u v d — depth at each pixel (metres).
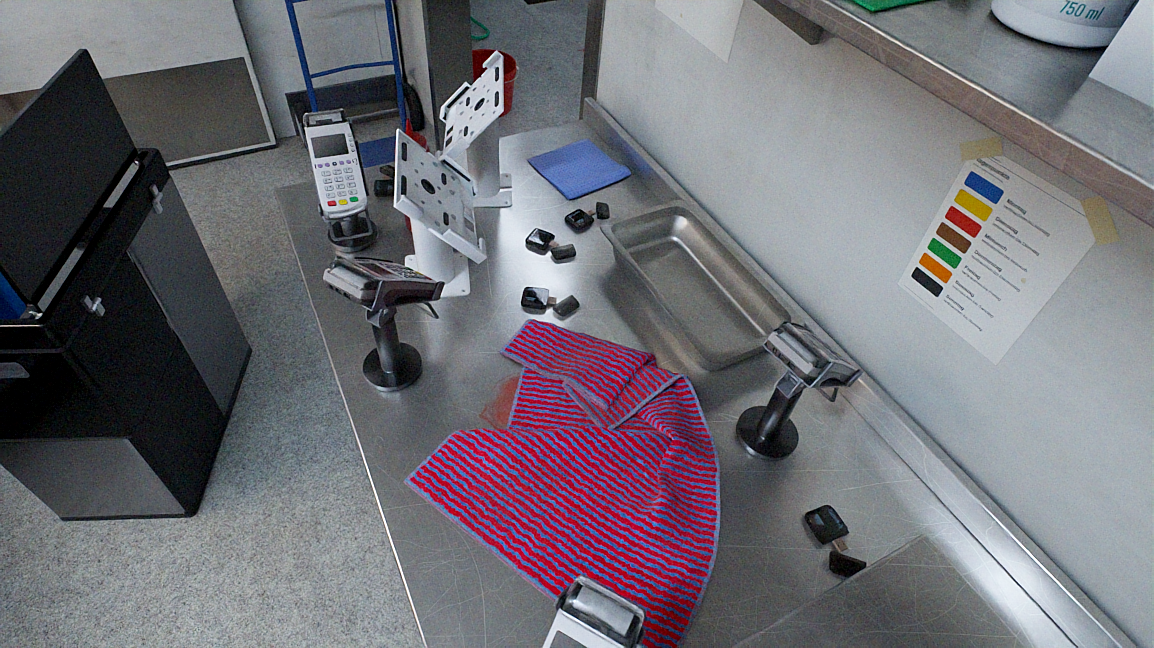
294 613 1.525
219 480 1.741
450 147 1.058
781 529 0.797
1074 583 0.743
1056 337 0.679
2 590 1.527
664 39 1.133
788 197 0.974
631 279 1.067
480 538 0.766
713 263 1.084
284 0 2.481
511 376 0.934
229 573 1.579
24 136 1.129
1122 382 0.635
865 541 0.792
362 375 0.922
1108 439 0.662
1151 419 0.621
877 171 0.818
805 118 0.898
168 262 1.543
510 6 3.895
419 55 2.621
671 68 1.139
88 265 1.251
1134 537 0.668
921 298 0.814
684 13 1.062
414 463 0.833
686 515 0.795
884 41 0.444
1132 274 0.600
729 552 0.774
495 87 1.083
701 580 0.746
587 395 0.902
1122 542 0.680
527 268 1.089
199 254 1.696
